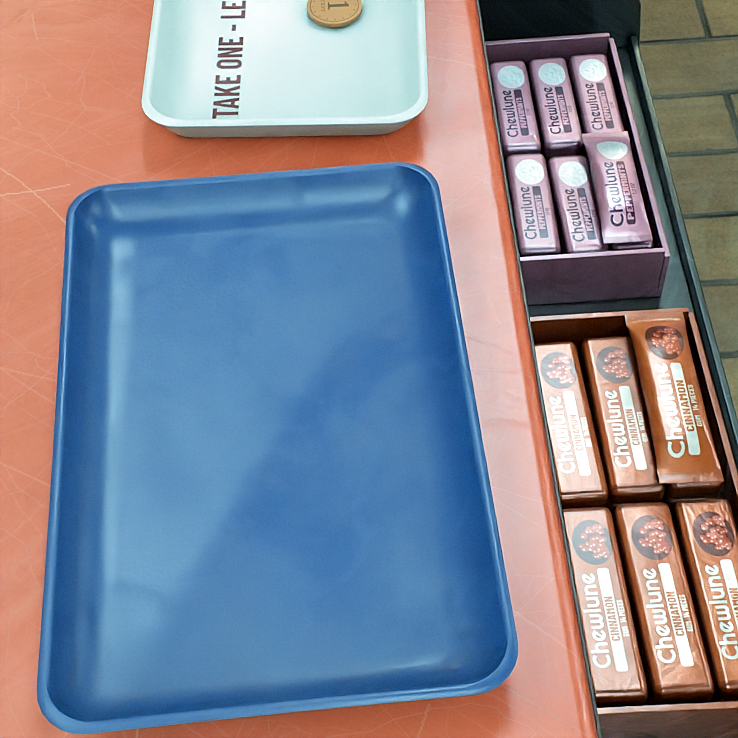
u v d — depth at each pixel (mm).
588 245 725
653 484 638
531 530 366
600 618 598
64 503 360
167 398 391
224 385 393
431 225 418
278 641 345
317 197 432
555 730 333
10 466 382
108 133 461
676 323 686
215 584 355
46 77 479
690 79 1823
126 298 414
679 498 649
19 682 344
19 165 453
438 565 356
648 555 616
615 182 732
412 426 383
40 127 464
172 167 451
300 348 401
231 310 410
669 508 651
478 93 469
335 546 361
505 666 328
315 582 354
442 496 368
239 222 430
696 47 1860
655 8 1911
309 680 338
